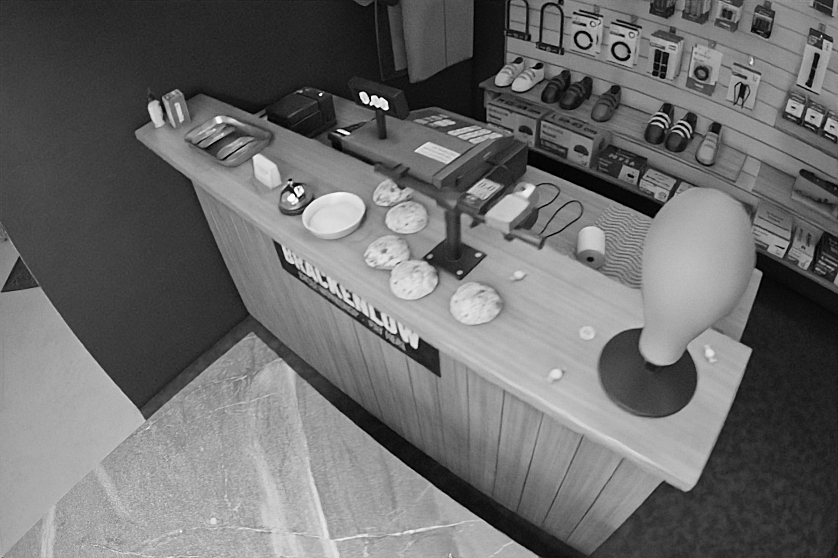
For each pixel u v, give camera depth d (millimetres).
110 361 1668
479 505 1652
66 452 1661
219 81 1625
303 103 1557
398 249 916
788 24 1581
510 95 2457
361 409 1940
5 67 883
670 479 633
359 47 2115
